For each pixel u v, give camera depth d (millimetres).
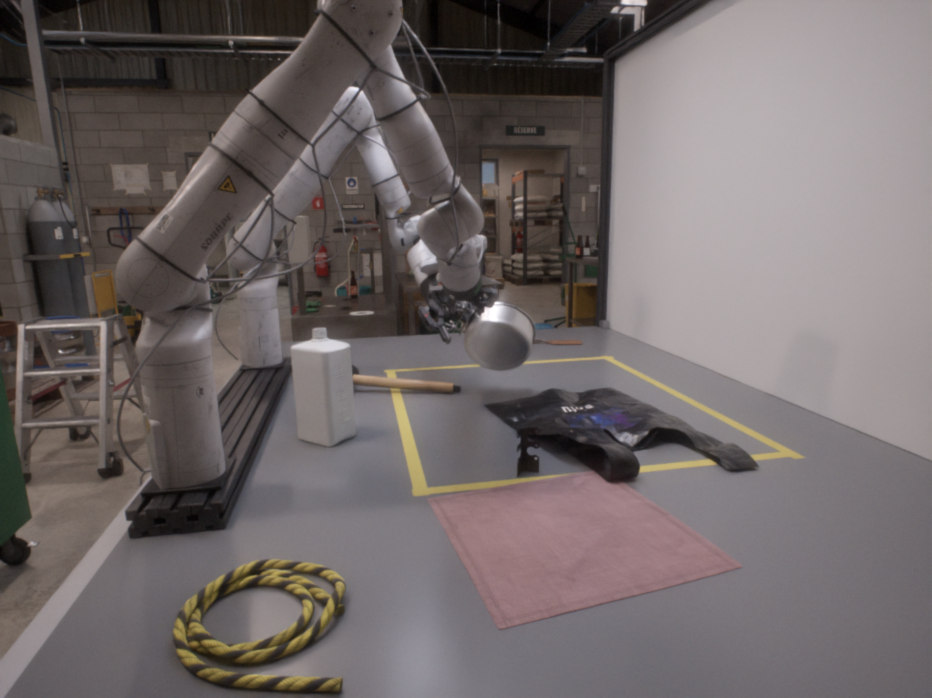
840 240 1113
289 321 7701
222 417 1111
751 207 1360
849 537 733
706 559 691
